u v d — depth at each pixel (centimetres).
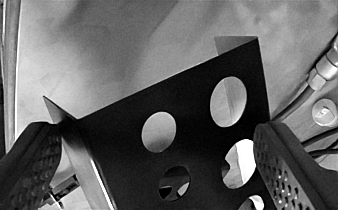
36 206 9.2
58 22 13.0
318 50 23.7
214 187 11.5
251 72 11.5
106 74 16.7
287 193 8.4
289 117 32.7
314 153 44.3
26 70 14.3
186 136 10.4
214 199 11.6
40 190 9.4
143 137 23.7
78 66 15.5
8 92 15.3
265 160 10.4
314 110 32.6
